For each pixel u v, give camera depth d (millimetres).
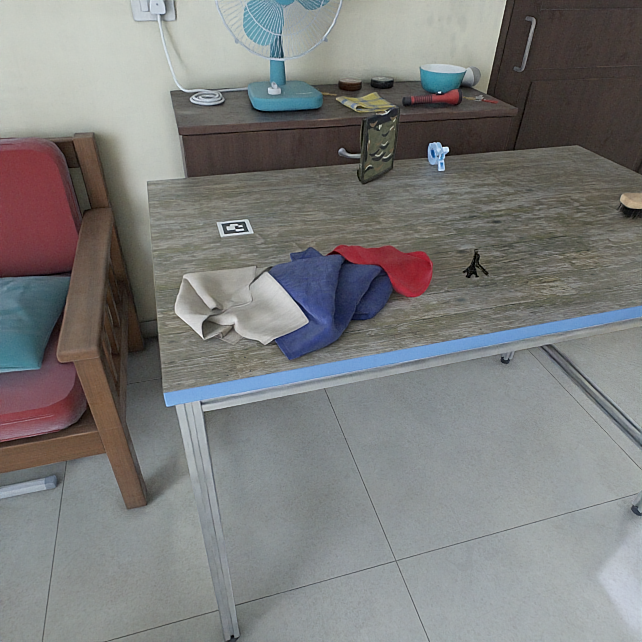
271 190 1137
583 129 1972
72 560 1268
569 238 984
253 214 1036
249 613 1178
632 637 1157
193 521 1360
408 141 1387
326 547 1311
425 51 1624
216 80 1506
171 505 1397
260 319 722
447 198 1125
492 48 1678
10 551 1282
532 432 1639
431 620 1176
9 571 1242
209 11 1398
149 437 1584
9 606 1177
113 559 1272
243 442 1578
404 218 1038
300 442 1583
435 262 897
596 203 1123
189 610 1180
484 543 1330
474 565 1283
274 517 1375
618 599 1224
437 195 1137
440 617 1181
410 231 992
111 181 1595
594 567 1286
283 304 733
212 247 921
